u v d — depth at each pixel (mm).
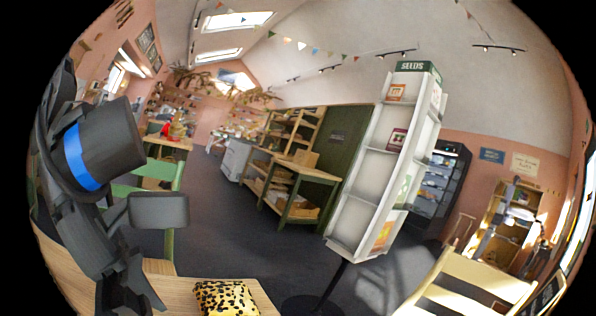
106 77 2747
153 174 583
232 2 2642
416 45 2749
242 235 1878
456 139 3679
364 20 3017
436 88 779
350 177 913
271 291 1180
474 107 2958
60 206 60
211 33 4201
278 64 6632
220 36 4676
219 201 2592
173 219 122
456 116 3468
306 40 4654
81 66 792
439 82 825
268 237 2012
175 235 1434
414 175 904
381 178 843
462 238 3090
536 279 1104
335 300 1239
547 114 1594
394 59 3475
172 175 617
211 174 3916
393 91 850
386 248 944
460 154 2967
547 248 1308
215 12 2913
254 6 3142
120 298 60
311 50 4911
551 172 1877
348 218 920
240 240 1767
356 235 873
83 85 1165
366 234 811
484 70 2196
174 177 616
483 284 376
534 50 891
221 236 1718
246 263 1431
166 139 1460
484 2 872
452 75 2811
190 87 7630
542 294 349
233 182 3793
